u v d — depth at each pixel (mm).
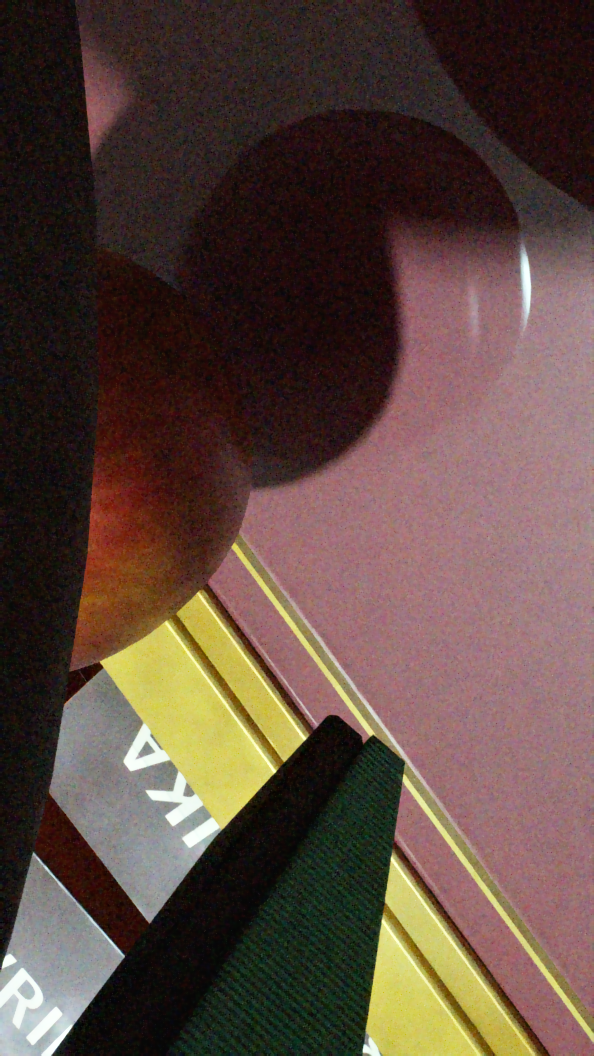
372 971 57
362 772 65
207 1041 50
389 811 64
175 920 56
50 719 58
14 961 625
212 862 62
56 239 51
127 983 54
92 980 601
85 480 60
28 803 56
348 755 66
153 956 53
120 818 549
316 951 56
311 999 54
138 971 54
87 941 594
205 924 55
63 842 603
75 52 59
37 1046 638
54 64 52
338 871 60
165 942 54
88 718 533
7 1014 642
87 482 61
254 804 66
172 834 532
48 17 52
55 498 53
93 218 62
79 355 56
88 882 598
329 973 56
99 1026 51
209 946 55
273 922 56
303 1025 53
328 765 65
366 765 66
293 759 65
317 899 58
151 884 556
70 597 59
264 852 59
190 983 53
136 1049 50
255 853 59
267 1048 52
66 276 53
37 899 602
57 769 562
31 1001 629
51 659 55
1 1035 650
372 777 65
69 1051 54
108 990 59
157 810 532
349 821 62
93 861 604
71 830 608
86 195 58
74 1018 617
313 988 55
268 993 53
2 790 51
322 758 65
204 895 56
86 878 598
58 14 54
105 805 552
